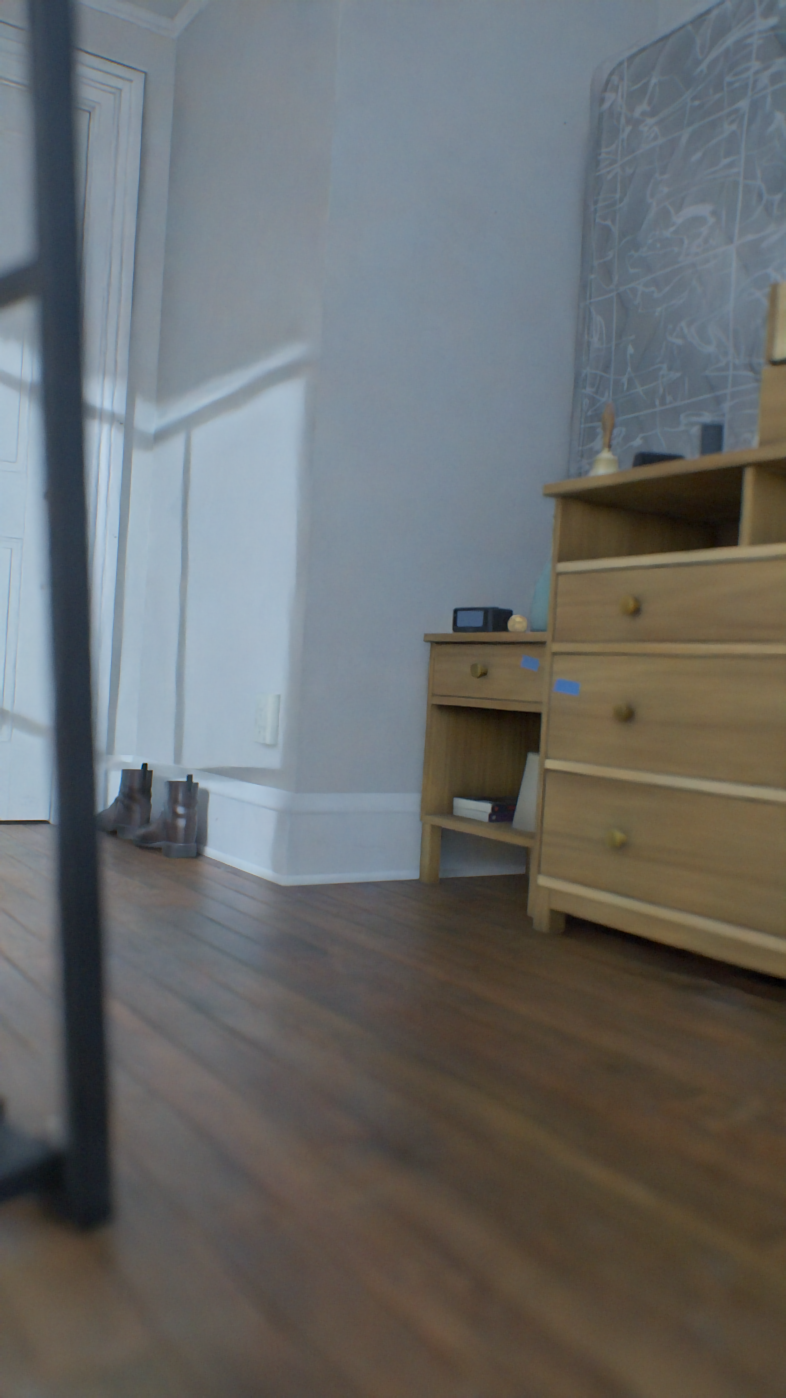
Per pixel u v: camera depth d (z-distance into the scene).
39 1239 0.918
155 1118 1.180
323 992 1.692
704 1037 1.579
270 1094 1.266
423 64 2.687
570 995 1.758
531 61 2.858
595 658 2.112
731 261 2.517
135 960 1.813
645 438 2.713
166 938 1.974
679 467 1.927
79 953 0.913
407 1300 0.860
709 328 2.557
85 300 0.890
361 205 2.612
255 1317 0.825
